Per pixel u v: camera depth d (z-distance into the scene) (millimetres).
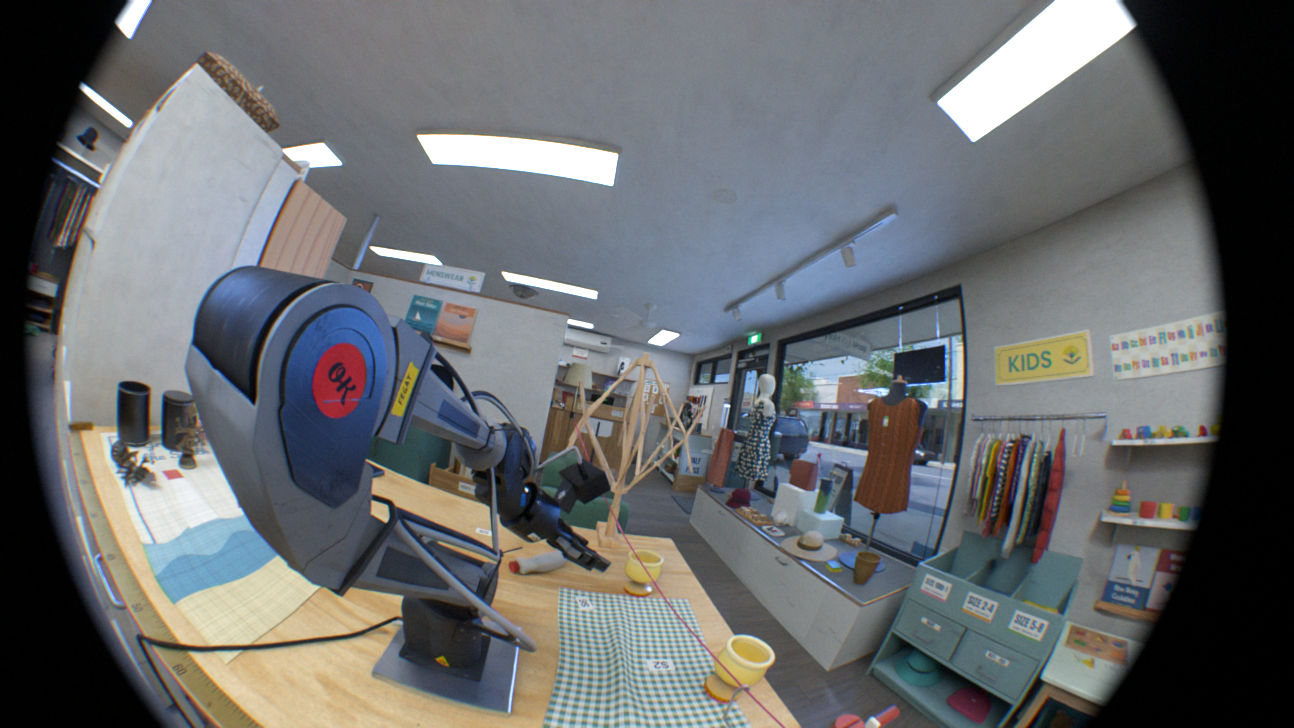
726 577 1868
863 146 882
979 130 458
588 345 6174
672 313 3967
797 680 733
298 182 493
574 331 6140
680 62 808
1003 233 785
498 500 325
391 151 1408
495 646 237
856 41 484
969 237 978
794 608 1201
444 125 1228
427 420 153
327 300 60
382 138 1272
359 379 77
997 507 552
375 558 95
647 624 360
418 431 1629
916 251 1334
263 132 302
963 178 709
